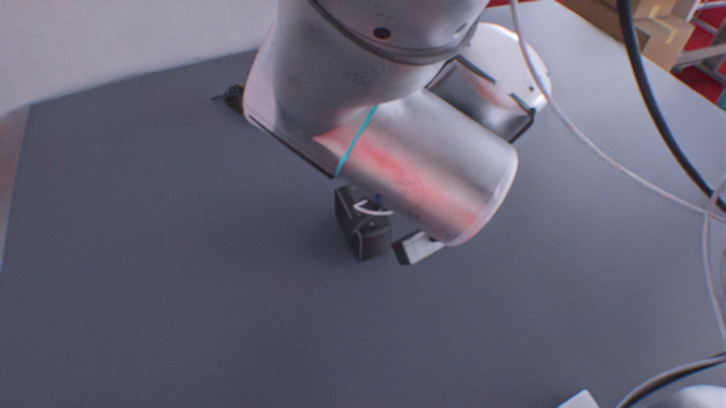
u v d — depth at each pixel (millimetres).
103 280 634
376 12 157
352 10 159
